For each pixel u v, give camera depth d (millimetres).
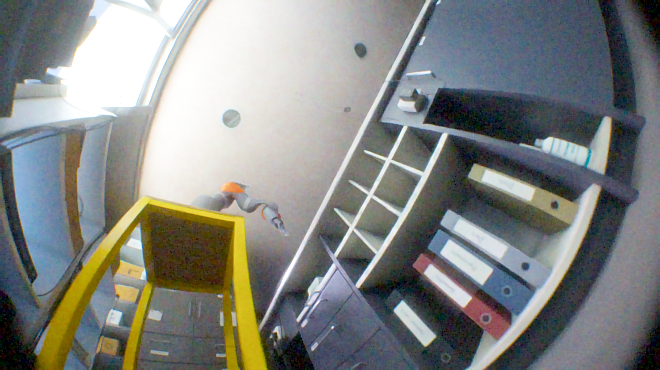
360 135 750
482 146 400
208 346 740
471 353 287
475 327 410
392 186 690
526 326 185
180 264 590
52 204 150
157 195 1386
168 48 914
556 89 220
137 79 786
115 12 296
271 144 1834
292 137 1916
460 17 493
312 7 1412
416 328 395
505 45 338
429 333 362
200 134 1441
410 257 662
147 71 860
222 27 1144
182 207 526
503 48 344
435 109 690
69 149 182
